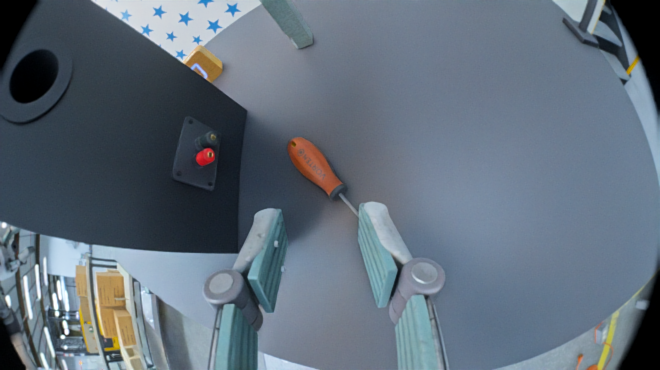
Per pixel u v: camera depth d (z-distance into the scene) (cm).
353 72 19.9
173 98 14.7
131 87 10.3
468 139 13.5
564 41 7.5
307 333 15.3
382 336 12.8
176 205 14.5
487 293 10.3
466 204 12.7
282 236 9.6
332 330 14.5
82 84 5.8
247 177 22.5
